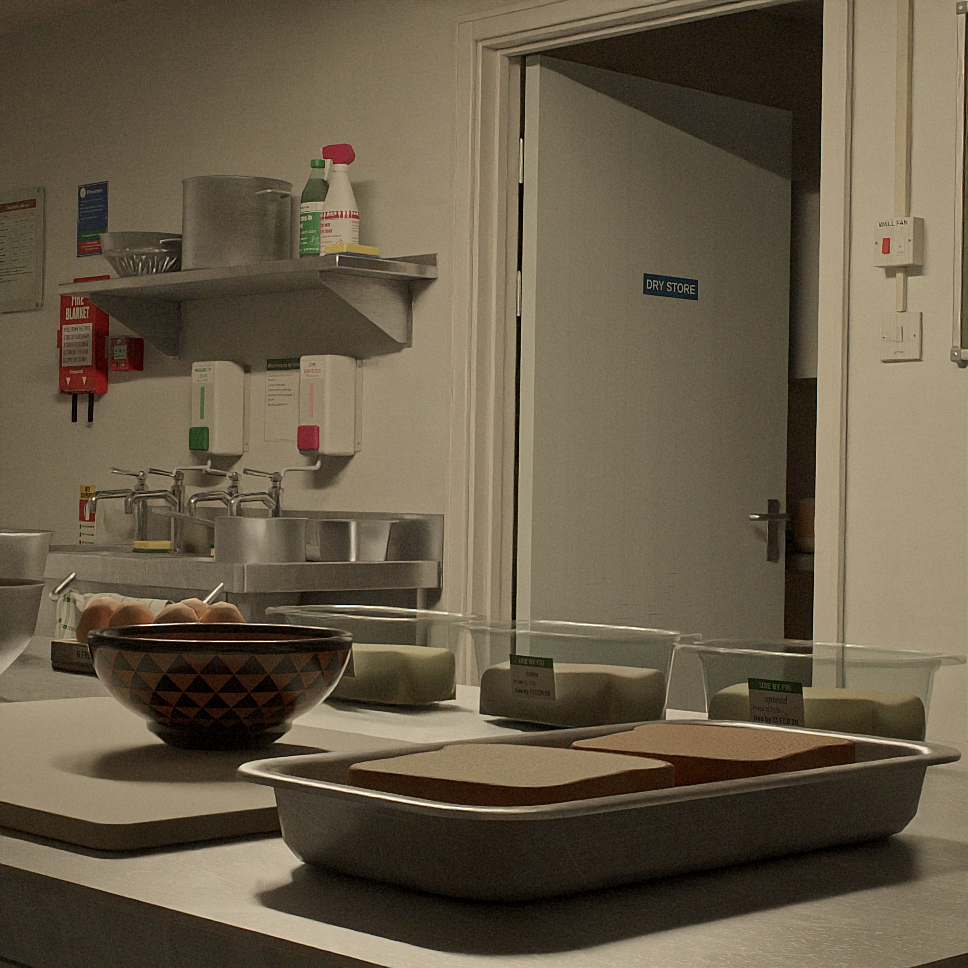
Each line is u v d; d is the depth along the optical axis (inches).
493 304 182.02
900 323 149.05
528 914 30.10
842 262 152.04
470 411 181.33
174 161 213.80
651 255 193.81
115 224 221.31
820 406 153.48
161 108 215.60
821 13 220.85
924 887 32.72
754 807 33.88
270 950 28.17
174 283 193.54
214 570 168.65
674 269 196.12
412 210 187.37
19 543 72.20
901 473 149.20
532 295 183.34
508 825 30.15
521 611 183.68
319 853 32.71
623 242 191.09
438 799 32.11
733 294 202.27
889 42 150.56
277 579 169.90
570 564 186.49
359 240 192.58
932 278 147.59
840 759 37.35
